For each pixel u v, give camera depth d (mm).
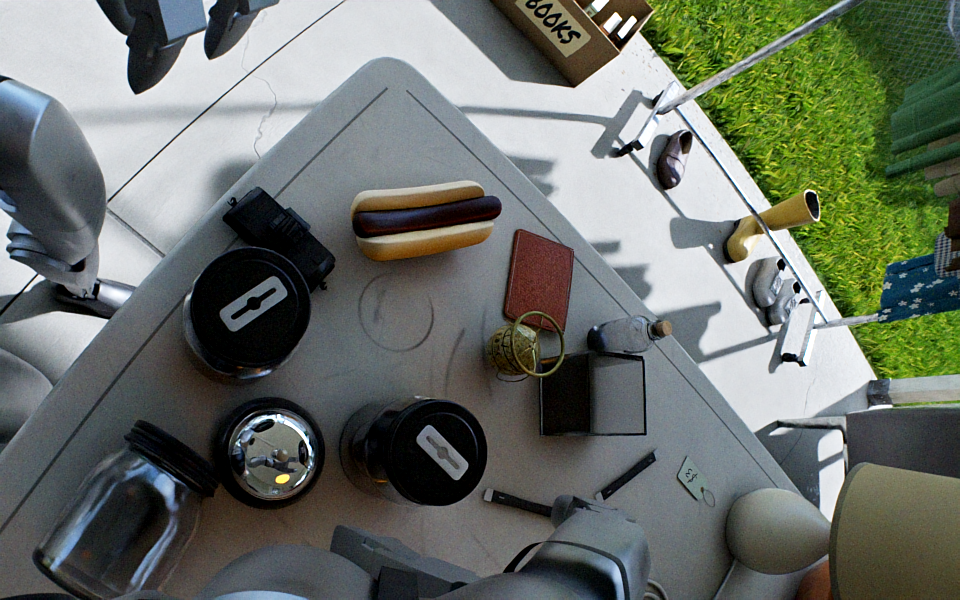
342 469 463
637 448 634
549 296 576
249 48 1163
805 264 2307
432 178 529
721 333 1916
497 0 1521
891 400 2464
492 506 532
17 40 922
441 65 1424
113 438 376
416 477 371
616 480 607
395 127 514
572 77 1634
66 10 968
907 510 486
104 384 376
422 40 1401
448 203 493
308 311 344
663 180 1805
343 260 478
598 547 186
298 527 440
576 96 1667
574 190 1618
